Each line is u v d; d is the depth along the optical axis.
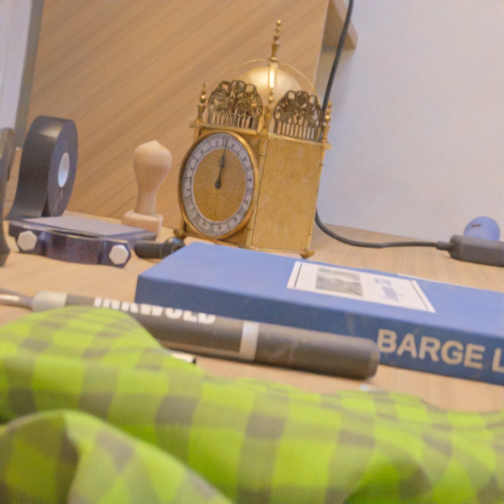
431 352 0.507
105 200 1.064
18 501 0.219
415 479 0.235
